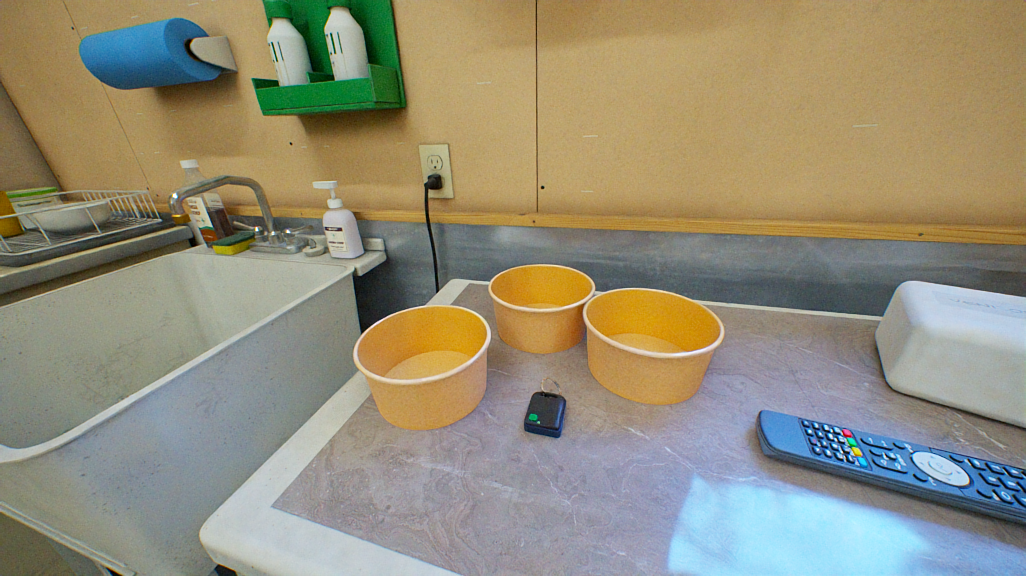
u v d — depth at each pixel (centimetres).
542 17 60.1
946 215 55.0
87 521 41.6
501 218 74.3
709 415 36.4
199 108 90.3
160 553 48.0
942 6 46.3
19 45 100.3
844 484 29.2
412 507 29.3
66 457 37.6
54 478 37.7
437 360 46.1
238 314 96.5
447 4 63.6
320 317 69.4
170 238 100.1
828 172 57.2
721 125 58.8
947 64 48.3
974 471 27.6
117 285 82.8
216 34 80.0
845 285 60.6
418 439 35.6
